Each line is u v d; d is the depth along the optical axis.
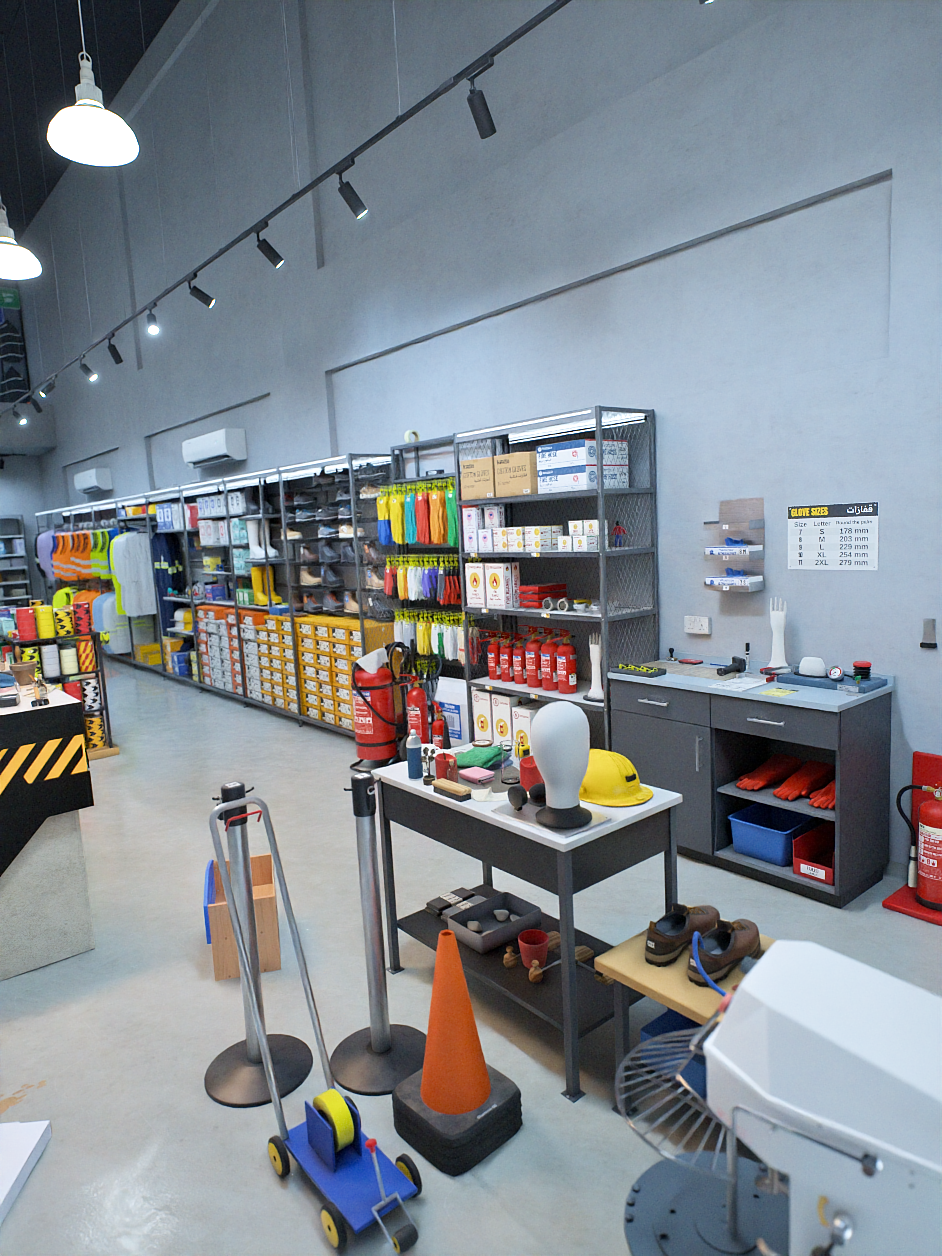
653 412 4.312
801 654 3.864
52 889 3.281
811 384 3.664
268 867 3.535
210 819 2.311
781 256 3.768
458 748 3.258
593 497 4.750
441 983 2.205
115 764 6.196
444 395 5.807
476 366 5.504
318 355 6.948
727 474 4.050
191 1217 2.037
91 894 3.934
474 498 4.888
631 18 4.230
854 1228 1.215
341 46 6.247
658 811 2.518
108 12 8.292
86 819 5.001
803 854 3.583
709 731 3.724
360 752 5.676
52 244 12.761
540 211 4.791
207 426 9.135
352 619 6.687
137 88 9.306
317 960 3.221
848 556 3.626
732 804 3.863
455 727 5.661
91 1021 2.892
